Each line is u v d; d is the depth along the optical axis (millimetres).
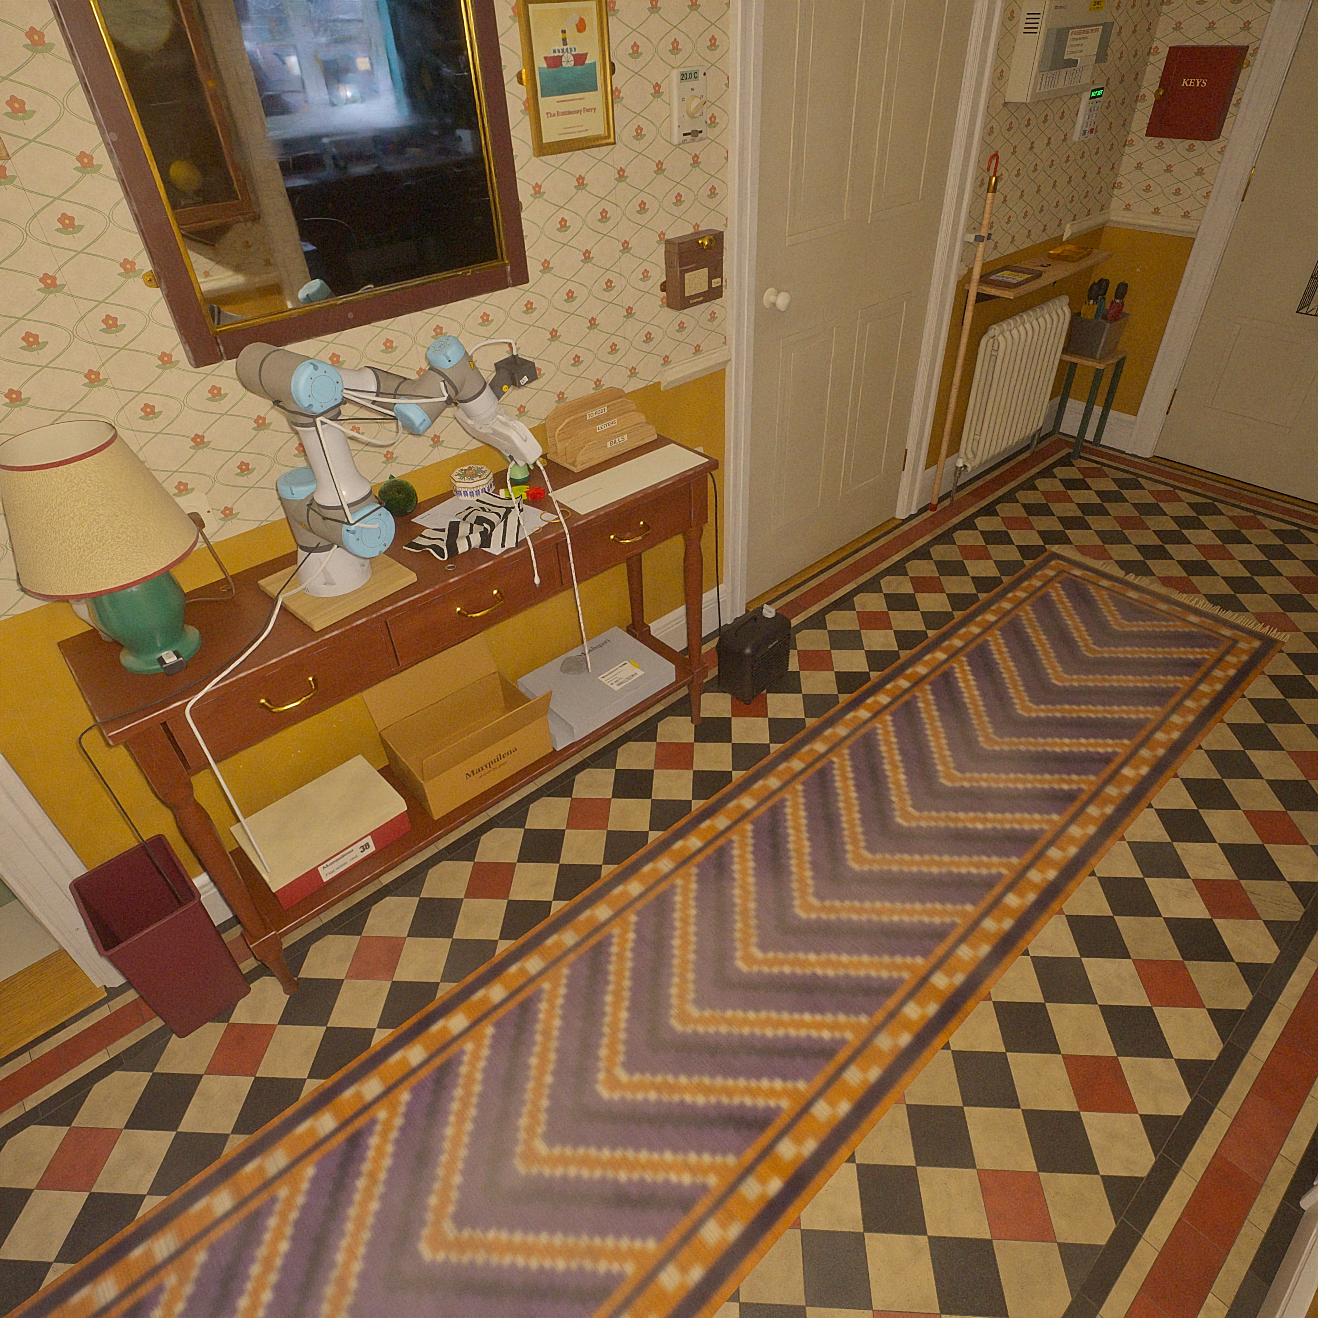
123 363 1344
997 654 2601
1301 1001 1704
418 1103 1605
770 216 2144
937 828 2078
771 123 2012
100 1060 1699
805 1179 1479
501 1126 1567
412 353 1660
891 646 2660
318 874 1748
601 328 1939
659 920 1901
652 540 1912
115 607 1284
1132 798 2130
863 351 2666
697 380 2223
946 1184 1469
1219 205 3047
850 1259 1388
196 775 1755
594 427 1907
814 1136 1533
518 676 2267
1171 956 1792
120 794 1662
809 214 2228
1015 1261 1378
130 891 1725
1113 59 2874
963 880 1955
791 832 2085
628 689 2159
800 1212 1443
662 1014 1726
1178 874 1953
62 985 1831
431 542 1660
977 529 3203
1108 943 1821
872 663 2597
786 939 1852
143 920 1773
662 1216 1442
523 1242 1420
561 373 1920
